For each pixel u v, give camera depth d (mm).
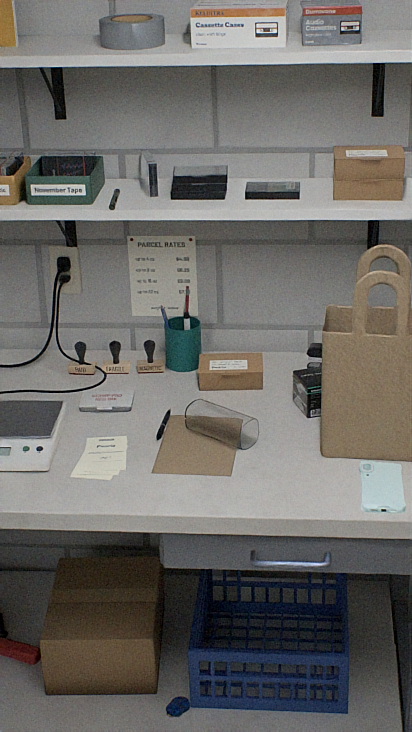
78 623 2443
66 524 2018
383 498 1991
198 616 2466
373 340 2030
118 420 2311
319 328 2571
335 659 2326
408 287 1977
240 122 2383
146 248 2519
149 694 2455
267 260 2510
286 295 2542
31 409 2279
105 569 2616
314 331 2574
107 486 2083
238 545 2016
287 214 2230
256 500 2025
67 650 2404
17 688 2485
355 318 2018
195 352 2491
